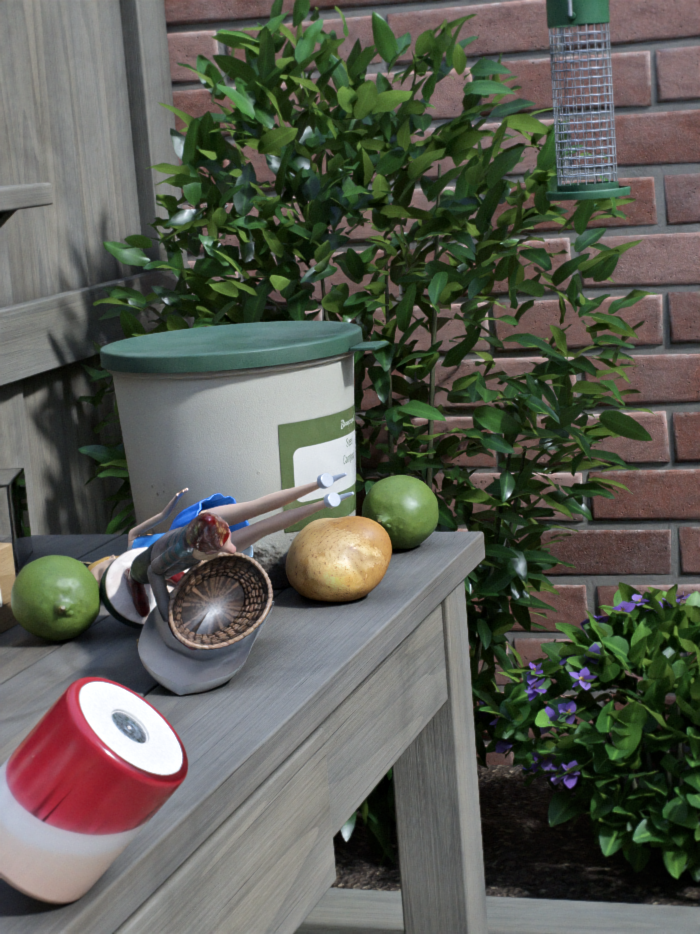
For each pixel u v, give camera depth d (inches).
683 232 93.01
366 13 95.67
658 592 86.20
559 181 74.99
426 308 91.72
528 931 75.24
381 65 95.96
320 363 57.42
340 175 80.23
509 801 95.83
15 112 84.89
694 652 85.65
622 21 91.85
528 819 92.71
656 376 94.69
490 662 90.19
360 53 86.68
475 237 89.92
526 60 93.66
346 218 97.95
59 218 88.97
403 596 56.12
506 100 94.25
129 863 37.07
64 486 88.63
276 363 56.23
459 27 83.60
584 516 97.28
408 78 95.55
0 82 83.83
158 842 38.17
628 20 91.76
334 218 81.07
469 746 63.88
